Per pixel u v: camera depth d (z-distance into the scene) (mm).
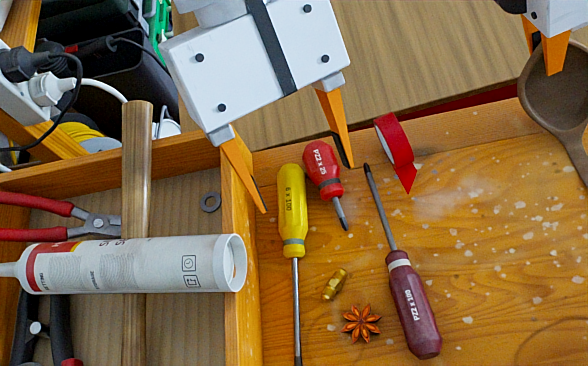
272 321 565
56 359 579
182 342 573
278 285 580
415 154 601
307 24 411
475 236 546
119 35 1374
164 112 1480
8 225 659
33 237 615
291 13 405
